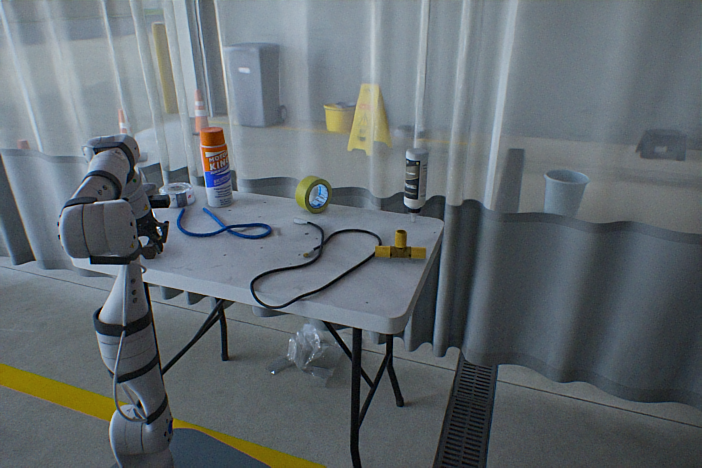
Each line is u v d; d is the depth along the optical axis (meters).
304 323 2.248
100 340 0.846
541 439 1.653
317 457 1.596
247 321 2.265
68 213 0.767
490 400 1.815
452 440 1.654
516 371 1.952
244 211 1.558
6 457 1.606
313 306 1.098
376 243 1.350
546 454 1.599
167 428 0.950
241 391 1.865
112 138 1.031
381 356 2.039
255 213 1.543
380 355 2.045
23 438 1.674
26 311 2.351
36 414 1.770
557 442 1.642
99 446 1.642
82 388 1.886
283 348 2.090
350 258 1.275
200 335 1.752
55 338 2.164
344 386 1.884
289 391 1.863
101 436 1.679
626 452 1.604
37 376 1.948
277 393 1.854
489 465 1.564
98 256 0.786
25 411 1.783
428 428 1.699
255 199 1.649
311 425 1.715
